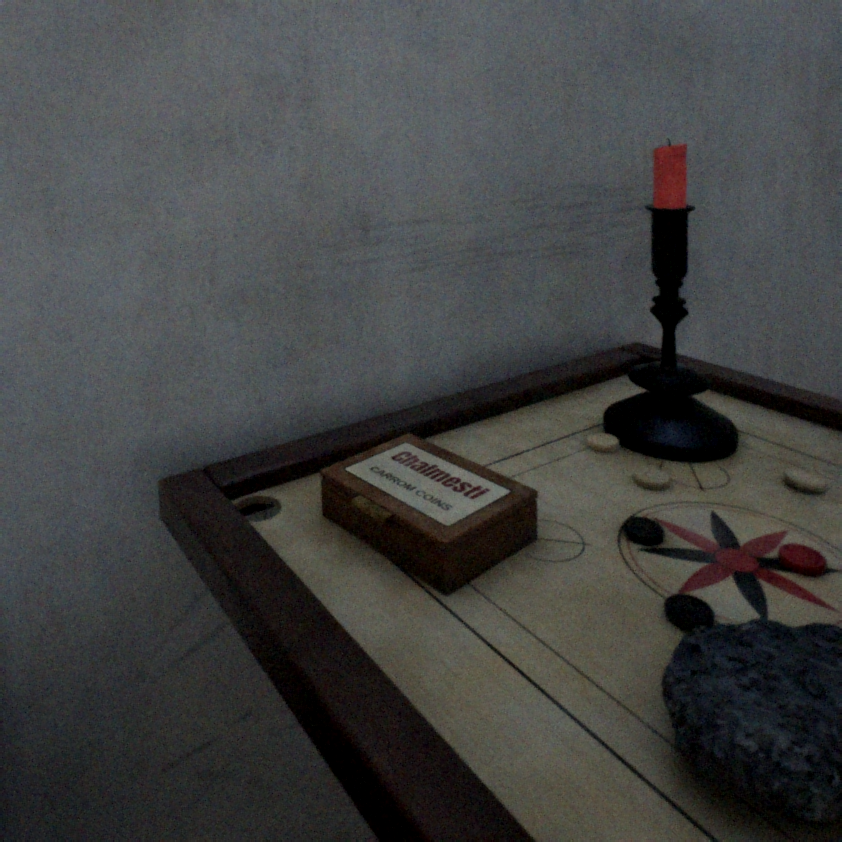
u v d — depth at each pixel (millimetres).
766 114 1234
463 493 599
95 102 677
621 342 1078
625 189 1062
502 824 344
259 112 761
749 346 1250
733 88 1182
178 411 736
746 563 561
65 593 690
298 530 629
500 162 936
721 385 887
